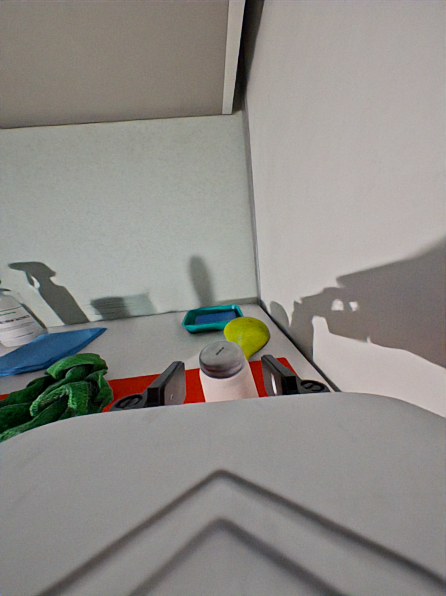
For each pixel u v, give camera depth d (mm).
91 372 216
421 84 71
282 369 79
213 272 435
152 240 383
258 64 205
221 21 174
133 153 307
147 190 336
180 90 242
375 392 129
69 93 230
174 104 263
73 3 153
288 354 239
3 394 216
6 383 239
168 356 264
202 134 303
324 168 134
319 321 187
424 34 67
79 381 205
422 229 80
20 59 188
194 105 268
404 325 97
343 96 106
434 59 66
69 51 186
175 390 83
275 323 362
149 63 205
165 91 241
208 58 206
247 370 129
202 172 330
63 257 382
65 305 440
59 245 369
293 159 173
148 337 337
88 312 456
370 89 90
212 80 232
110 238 372
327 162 129
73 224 352
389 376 114
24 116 257
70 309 447
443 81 65
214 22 174
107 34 175
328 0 103
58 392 177
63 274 401
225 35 186
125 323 429
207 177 335
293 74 147
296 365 215
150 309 470
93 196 332
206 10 165
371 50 86
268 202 263
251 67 226
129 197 339
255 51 206
